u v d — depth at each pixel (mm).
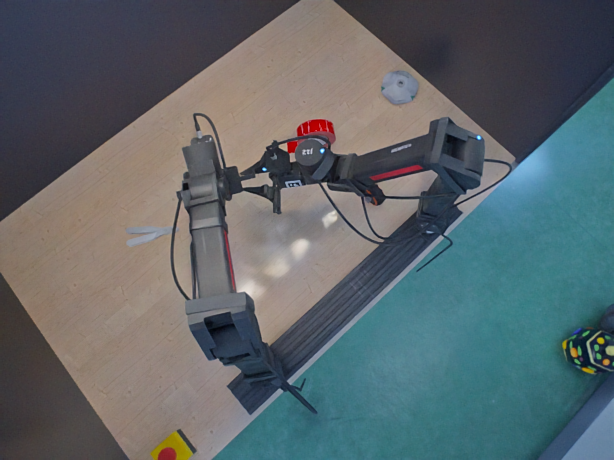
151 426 989
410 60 1253
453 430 1696
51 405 870
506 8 882
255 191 927
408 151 742
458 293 1856
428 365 1770
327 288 1082
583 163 2034
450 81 1179
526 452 1669
